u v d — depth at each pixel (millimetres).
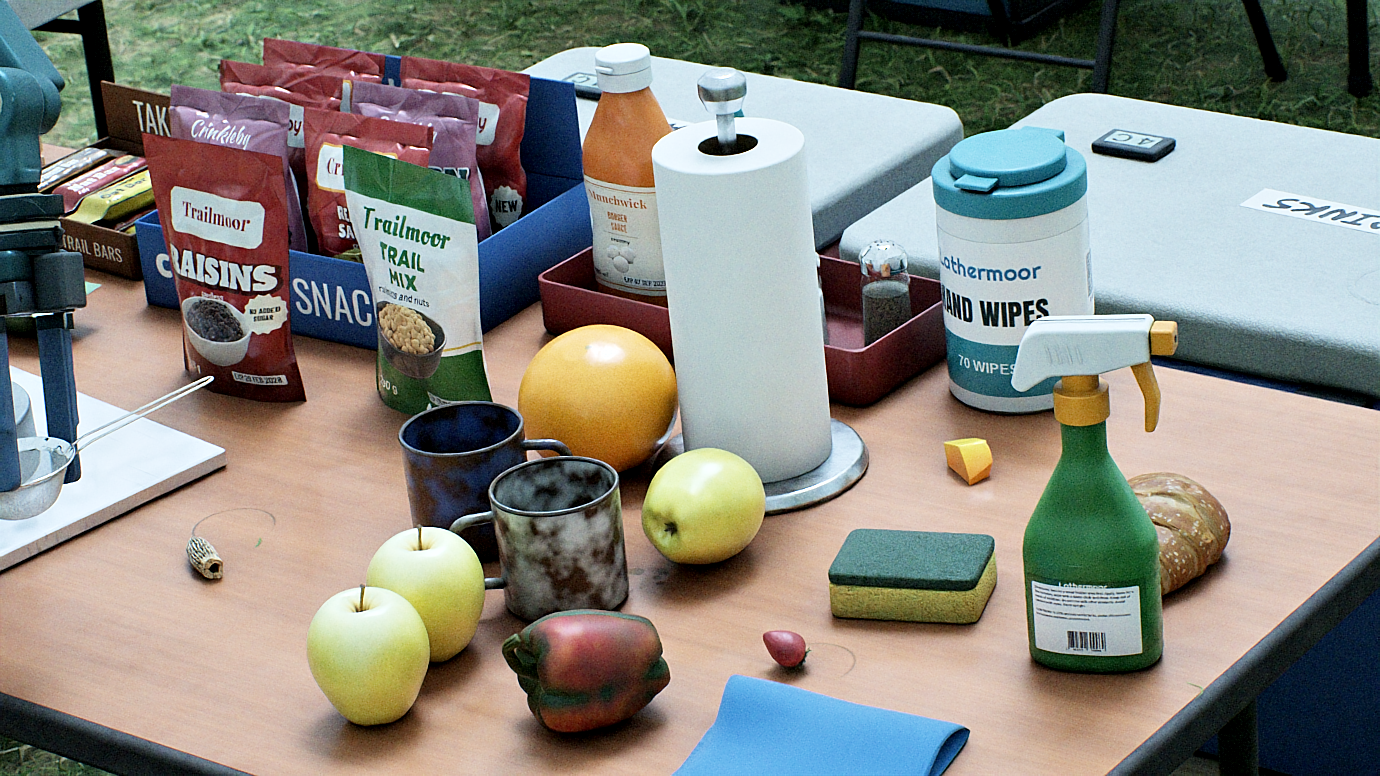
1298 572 2447
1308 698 3016
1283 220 3074
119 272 3095
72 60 5916
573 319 2881
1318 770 3039
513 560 2472
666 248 2576
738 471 2510
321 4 5998
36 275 2436
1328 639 2980
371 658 2342
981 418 2701
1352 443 2607
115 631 2535
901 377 2757
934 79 5462
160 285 3022
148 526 2674
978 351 2688
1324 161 3179
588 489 2520
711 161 2541
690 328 2582
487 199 2976
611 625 2331
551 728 2336
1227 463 2599
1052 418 2690
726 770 2278
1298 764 3049
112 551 2644
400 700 2365
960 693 2351
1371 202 3090
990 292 2663
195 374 2882
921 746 2263
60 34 6037
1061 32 5590
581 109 3547
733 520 2500
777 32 5706
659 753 2321
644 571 2540
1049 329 2283
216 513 2683
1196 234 3065
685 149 2566
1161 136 3240
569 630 2318
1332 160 3179
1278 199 3113
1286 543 2485
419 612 2412
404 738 2368
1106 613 2333
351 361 2899
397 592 2413
